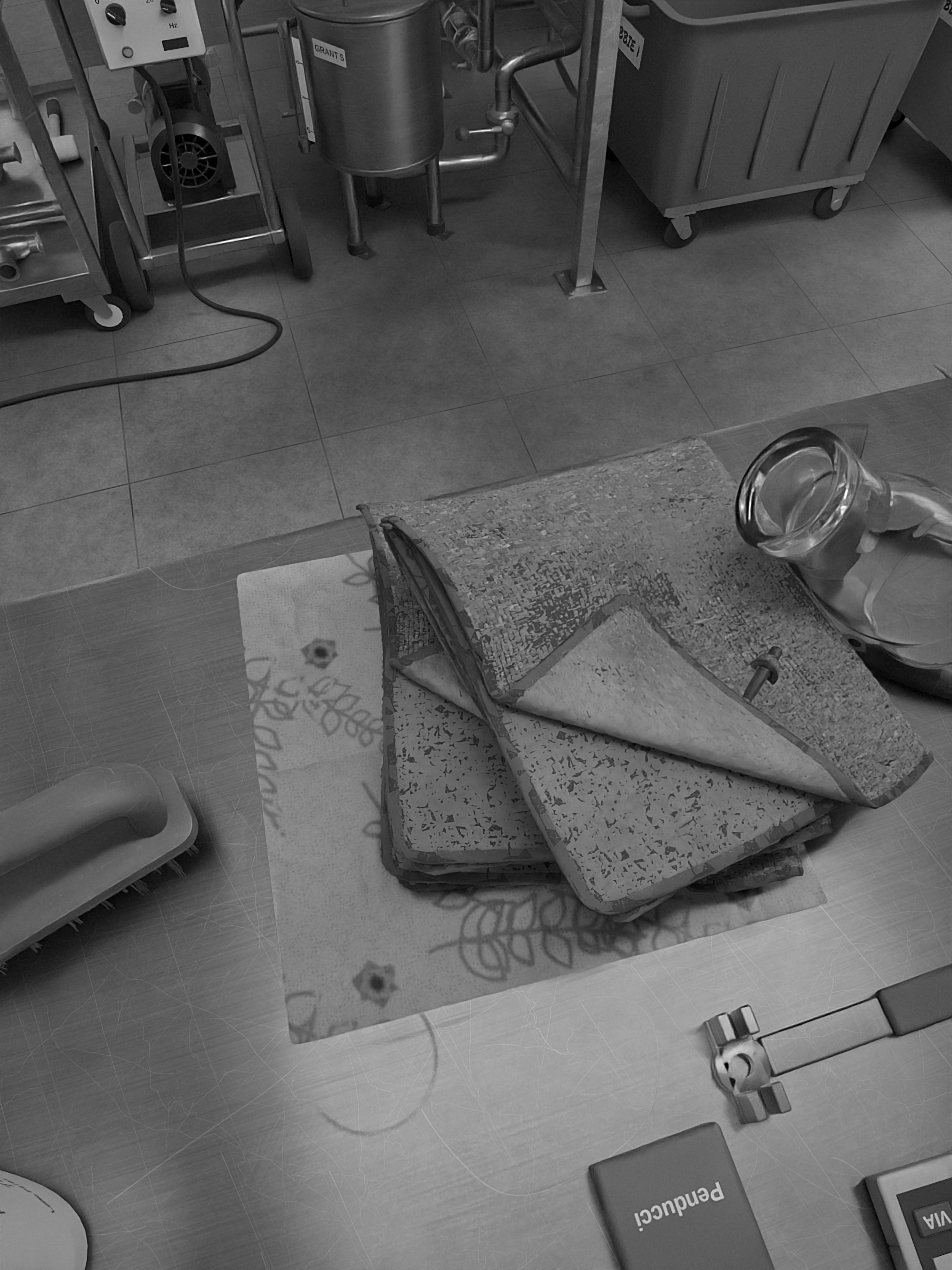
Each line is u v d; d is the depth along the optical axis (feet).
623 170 7.621
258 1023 1.336
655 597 1.395
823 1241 1.181
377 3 5.423
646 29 5.791
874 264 6.944
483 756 1.384
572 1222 1.198
